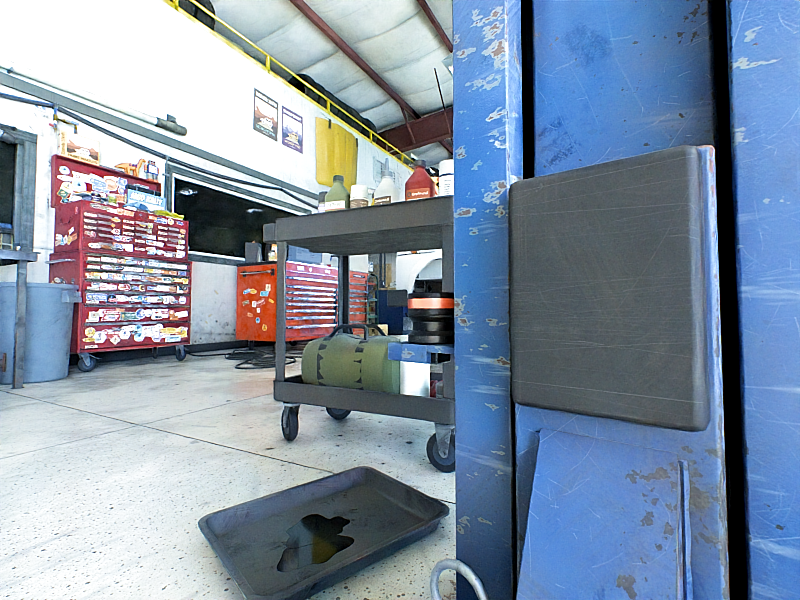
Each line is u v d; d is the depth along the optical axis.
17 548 0.830
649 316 0.272
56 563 0.781
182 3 4.733
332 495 1.057
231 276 5.107
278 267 1.505
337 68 7.263
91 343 3.182
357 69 7.392
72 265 3.185
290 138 6.084
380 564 0.777
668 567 0.257
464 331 0.418
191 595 0.693
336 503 1.014
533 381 0.322
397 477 1.181
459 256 0.425
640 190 0.278
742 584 0.468
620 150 0.370
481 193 0.410
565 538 0.295
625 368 0.281
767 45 0.274
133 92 4.097
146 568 0.765
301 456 1.351
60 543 0.848
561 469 0.319
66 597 0.688
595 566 0.278
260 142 5.565
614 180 0.289
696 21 0.336
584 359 0.298
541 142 0.418
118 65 3.977
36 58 3.409
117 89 3.964
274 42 6.484
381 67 7.328
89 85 3.752
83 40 3.716
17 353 2.526
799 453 0.258
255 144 5.486
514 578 0.378
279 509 0.968
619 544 0.276
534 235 0.325
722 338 0.320
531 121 0.604
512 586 0.377
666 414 0.265
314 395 1.392
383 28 6.302
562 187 0.312
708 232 0.276
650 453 0.291
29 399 2.216
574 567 0.284
